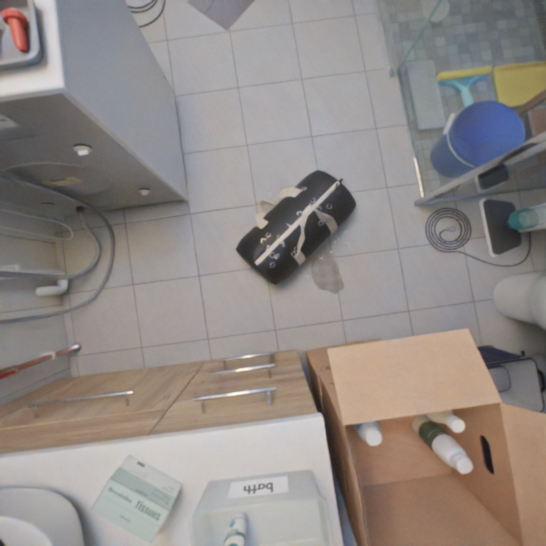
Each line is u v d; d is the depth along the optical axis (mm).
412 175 1382
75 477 600
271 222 1152
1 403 987
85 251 1367
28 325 1145
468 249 1364
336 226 1205
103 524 595
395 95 1402
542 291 996
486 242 1365
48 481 599
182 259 1365
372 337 1345
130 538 593
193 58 1413
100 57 690
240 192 1379
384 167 1384
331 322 1349
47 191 953
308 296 1354
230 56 1413
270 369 913
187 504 597
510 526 660
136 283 1359
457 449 713
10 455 610
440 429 795
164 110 1173
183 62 1412
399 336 1345
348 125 1394
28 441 682
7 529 573
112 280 1360
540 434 584
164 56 1414
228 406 739
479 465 747
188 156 1388
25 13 532
